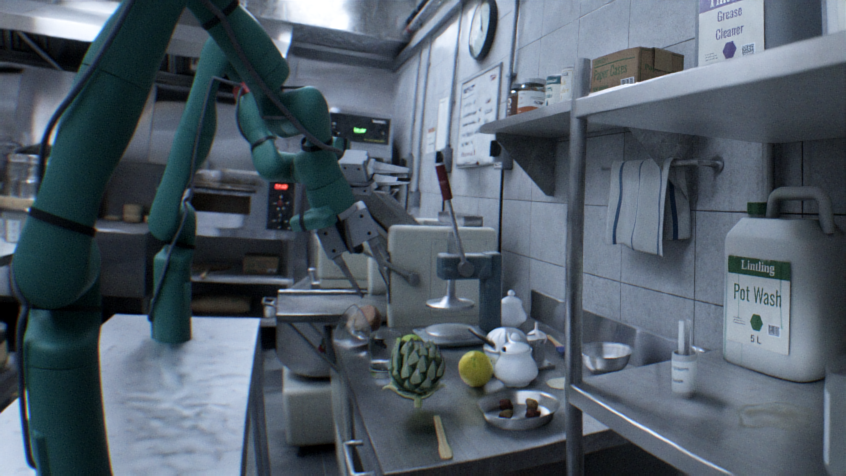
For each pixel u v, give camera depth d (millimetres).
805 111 654
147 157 2969
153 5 445
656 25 1393
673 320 1210
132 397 583
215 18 563
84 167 377
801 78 478
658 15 1392
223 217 2810
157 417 556
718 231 1134
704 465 479
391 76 4426
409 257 1577
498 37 2326
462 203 2480
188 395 660
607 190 1481
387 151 3654
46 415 305
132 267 2305
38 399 304
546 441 808
